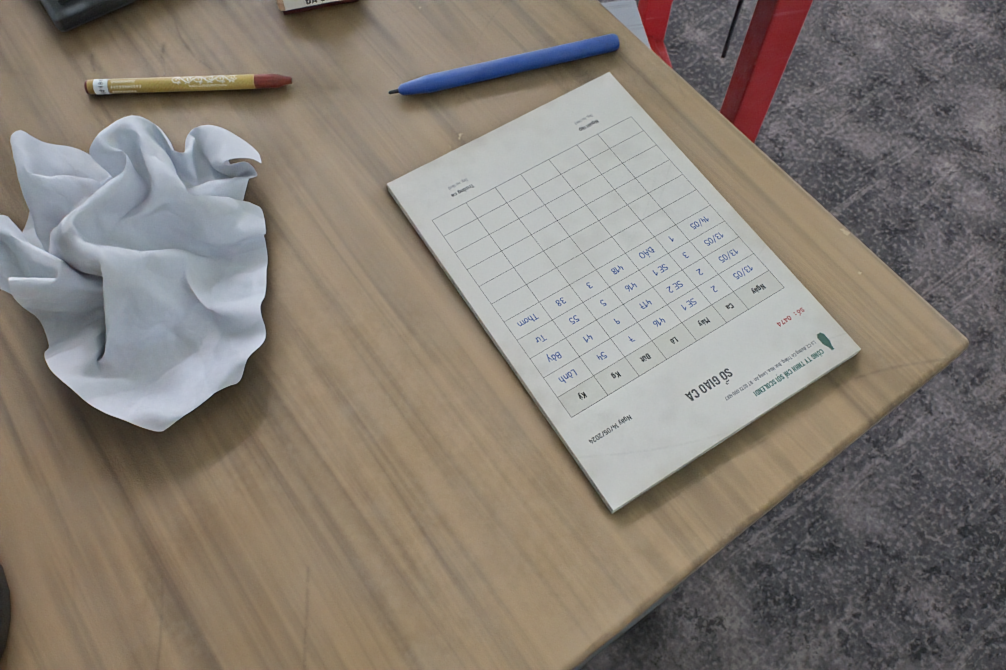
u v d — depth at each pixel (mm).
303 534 375
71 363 394
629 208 444
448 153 462
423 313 424
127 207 415
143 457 392
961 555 1105
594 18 514
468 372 409
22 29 515
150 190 420
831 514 1130
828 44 1510
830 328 411
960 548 1109
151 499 383
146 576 367
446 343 416
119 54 505
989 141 1409
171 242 428
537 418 398
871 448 1171
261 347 416
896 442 1175
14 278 396
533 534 374
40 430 398
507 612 359
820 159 1395
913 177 1377
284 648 353
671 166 456
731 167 463
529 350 408
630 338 410
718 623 1070
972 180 1373
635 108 475
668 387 398
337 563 369
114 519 379
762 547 1112
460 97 487
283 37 510
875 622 1068
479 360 412
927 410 1196
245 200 456
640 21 1197
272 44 507
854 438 394
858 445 1173
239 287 422
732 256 430
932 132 1418
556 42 506
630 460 382
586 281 425
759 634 1063
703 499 380
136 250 415
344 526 376
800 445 391
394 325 421
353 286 432
